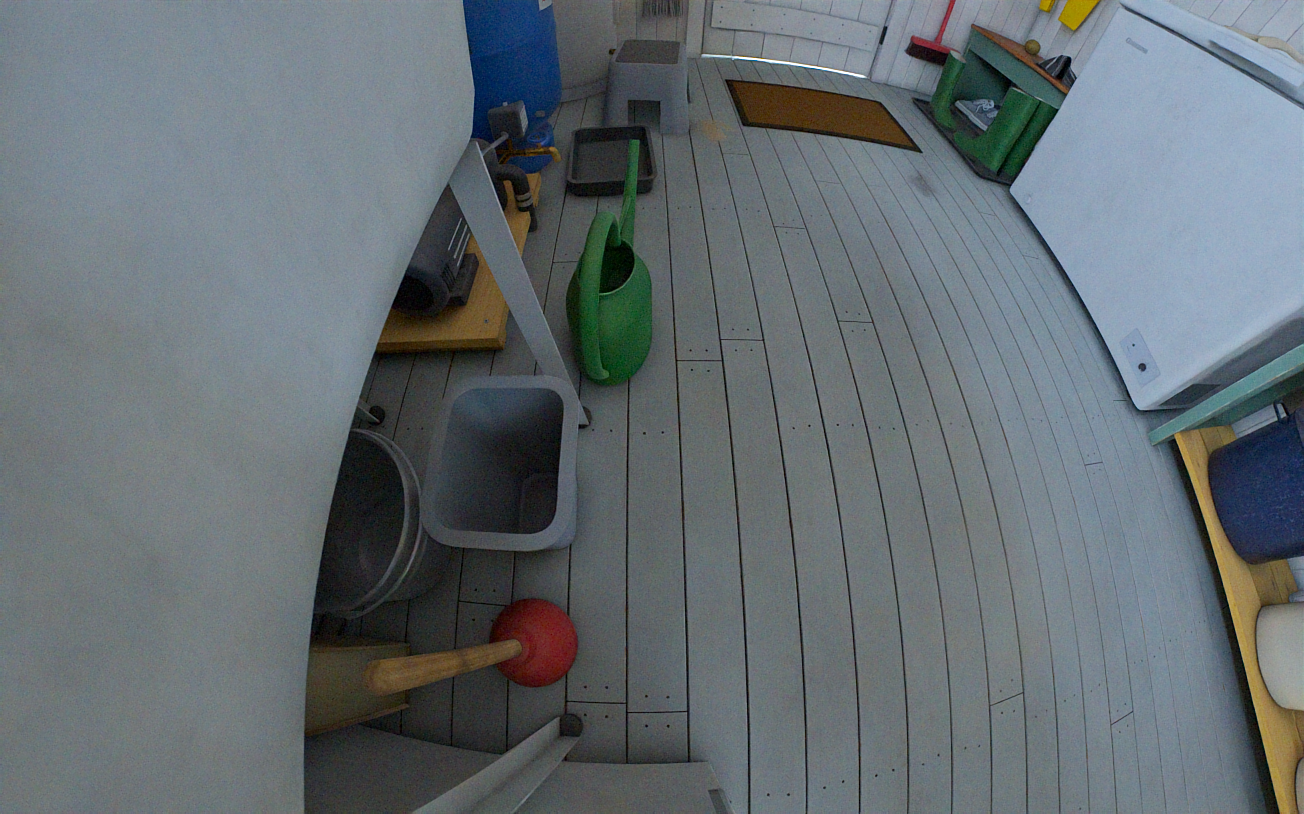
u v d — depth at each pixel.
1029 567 0.596
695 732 0.508
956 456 0.711
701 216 1.013
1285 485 0.341
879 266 0.948
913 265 0.957
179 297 0.056
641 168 1.108
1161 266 0.609
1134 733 0.391
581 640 0.573
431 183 0.179
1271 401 0.474
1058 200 0.936
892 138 1.293
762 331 0.844
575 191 1.035
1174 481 0.650
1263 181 0.314
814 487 0.688
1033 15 1.087
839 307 0.879
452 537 0.396
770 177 1.111
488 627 0.577
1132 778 0.347
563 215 1.013
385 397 0.764
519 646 0.463
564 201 1.048
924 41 1.328
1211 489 0.527
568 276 0.910
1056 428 0.736
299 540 0.099
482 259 0.846
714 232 0.984
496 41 0.718
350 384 0.131
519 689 0.534
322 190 0.100
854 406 0.763
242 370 0.077
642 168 1.108
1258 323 0.374
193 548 0.058
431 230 0.660
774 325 0.850
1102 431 0.729
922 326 0.861
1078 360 0.832
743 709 0.523
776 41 1.524
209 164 0.057
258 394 0.083
